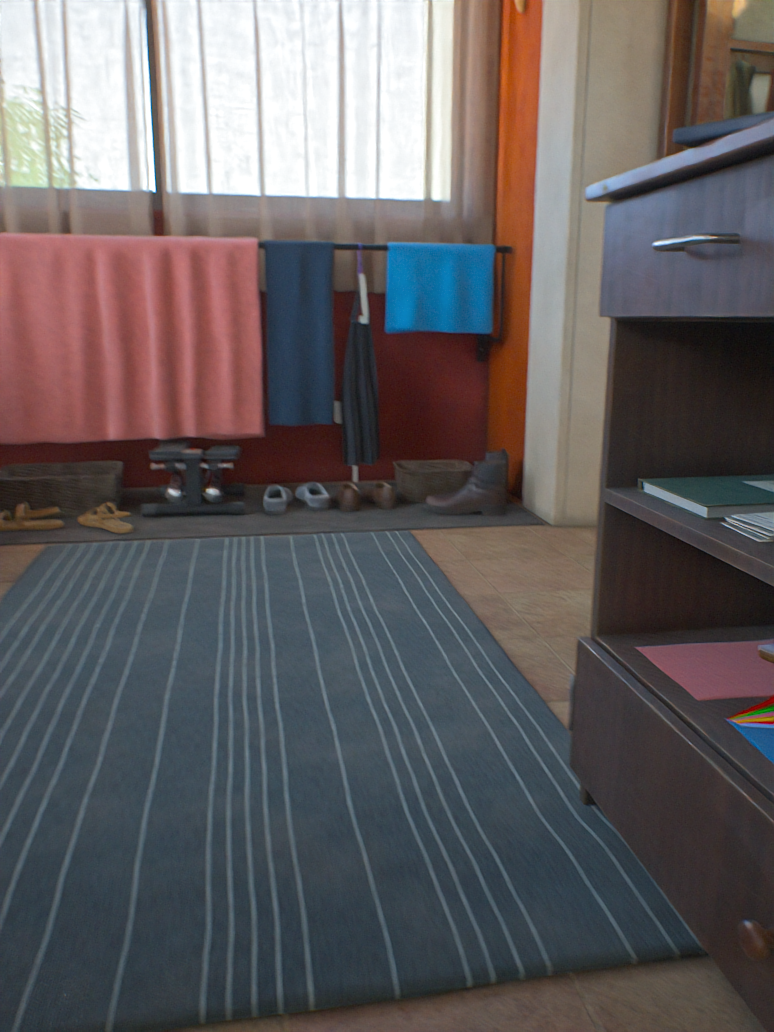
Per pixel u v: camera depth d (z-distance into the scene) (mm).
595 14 2478
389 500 3025
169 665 1674
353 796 1219
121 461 3394
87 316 2972
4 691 1554
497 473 2924
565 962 901
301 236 3262
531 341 2962
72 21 2929
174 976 880
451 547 2563
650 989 878
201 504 2920
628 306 966
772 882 732
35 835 1125
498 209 3372
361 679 1613
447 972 886
